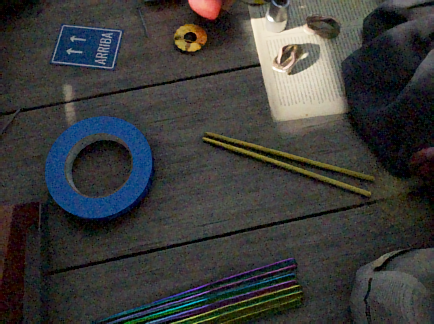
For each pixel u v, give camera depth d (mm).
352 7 502
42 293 374
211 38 489
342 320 379
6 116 455
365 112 431
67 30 493
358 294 348
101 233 409
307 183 425
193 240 407
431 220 410
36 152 440
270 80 468
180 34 484
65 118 454
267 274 388
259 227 420
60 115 455
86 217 396
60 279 394
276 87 464
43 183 428
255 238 406
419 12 487
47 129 449
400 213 413
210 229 409
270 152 433
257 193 422
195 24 496
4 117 455
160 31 493
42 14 503
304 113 453
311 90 463
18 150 441
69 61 478
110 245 405
